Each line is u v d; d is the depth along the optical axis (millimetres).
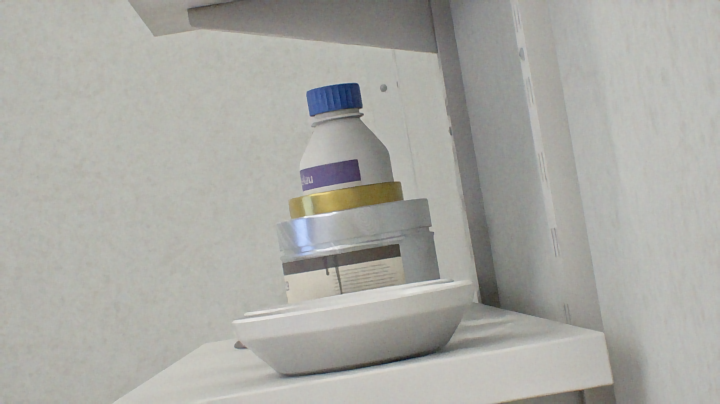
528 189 896
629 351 668
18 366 1836
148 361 1840
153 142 1849
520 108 875
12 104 1848
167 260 1845
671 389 595
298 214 1008
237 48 1856
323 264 884
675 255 552
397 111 1855
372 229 881
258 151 1852
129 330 1841
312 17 1157
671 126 526
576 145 715
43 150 1846
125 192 1847
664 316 586
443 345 681
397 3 1158
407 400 633
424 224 902
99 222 1845
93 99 1850
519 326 772
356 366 662
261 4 1156
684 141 511
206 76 1854
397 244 885
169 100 1852
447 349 689
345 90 1109
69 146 1847
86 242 1843
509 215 1004
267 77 1855
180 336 1842
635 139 586
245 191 1850
